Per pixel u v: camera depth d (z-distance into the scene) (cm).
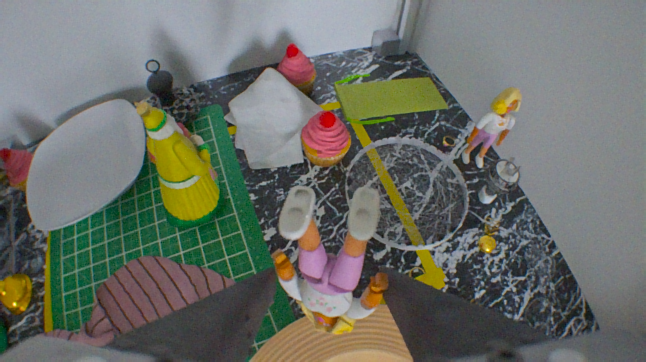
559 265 33.4
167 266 31.6
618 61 20.6
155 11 35.3
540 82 31.1
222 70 48.4
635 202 22.6
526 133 35.9
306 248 12.1
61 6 27.8
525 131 35.9
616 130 23.2
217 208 34.3
